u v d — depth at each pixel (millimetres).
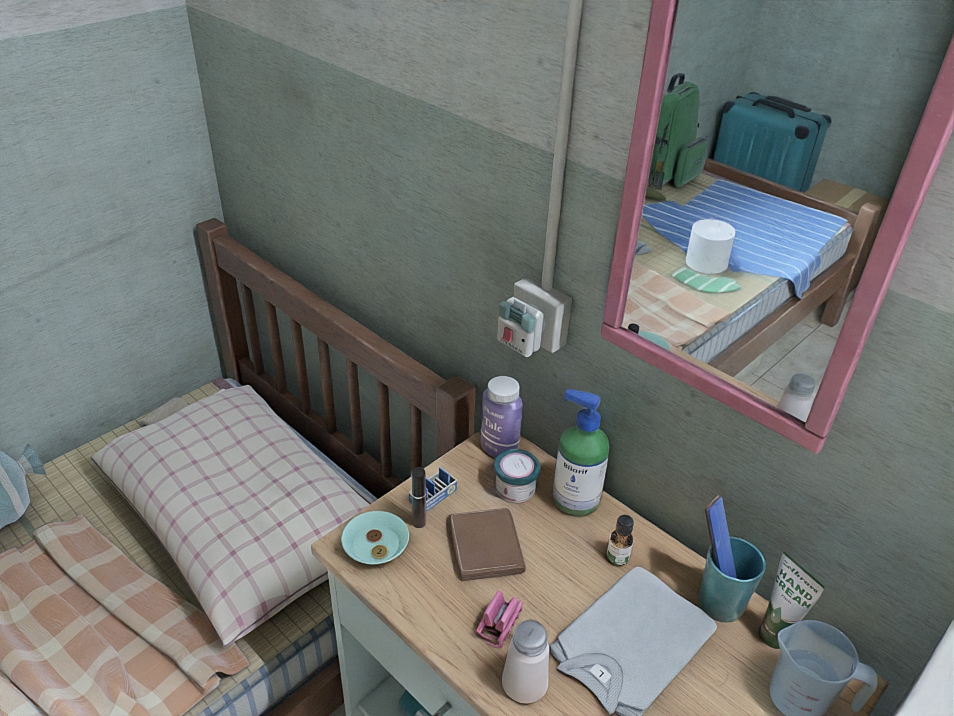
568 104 1003
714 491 1124
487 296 1297
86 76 1504
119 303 1768
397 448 1736
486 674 1012
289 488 1492
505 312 1157
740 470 1074
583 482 1170
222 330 1943
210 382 1961
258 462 1558
